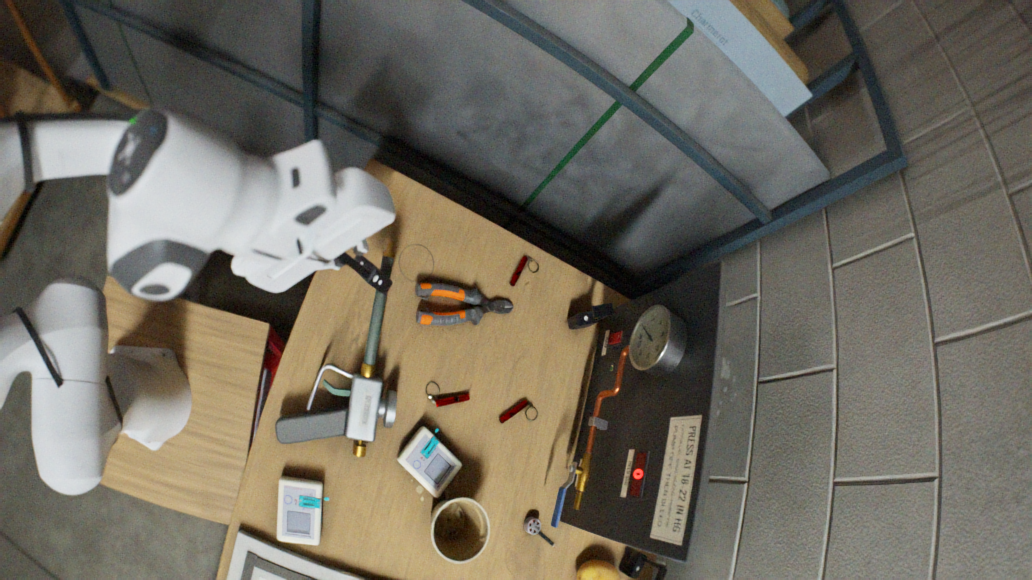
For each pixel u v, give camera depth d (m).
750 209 0.862
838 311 0.691
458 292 0.718
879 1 0.720
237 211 0.289
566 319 0.833
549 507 0.719
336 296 0.644
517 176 1.079
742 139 0.750
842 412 0.612
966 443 0.377
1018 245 0.359
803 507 0.611
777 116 0.674
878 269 0.626
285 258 0.413
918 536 0.395
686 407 0.551
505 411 0.729
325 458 0.575
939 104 0.540
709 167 0.804
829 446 0.612
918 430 0.462
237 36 0.822
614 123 0.832
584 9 0.627
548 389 0.778
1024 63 0.347
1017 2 0.344
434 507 0.632
